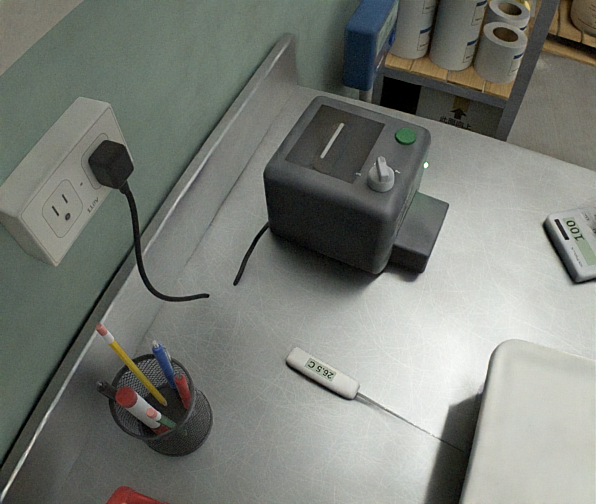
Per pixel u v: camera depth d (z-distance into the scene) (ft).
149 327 1.898
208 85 1.905
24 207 1.049
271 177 1.745
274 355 1.821
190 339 1.866
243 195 2.225
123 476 1.595
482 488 1.242
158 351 1.374
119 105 1.429
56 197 1.144
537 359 1.437
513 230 2.069
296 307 1.922
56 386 1.441
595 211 2.036
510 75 4.335
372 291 1.944
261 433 1.668
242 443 1.651
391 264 2.005
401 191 1.673
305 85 3.049
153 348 1.375
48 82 1.124
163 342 1.863
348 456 1.613
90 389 1.594
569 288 1.906
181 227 1.891
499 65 4.240
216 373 1.791
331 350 1.822
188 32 1.635
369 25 2.919
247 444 1.649
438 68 4.536
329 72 3.464
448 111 4.938
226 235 2.113
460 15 4.004
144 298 1.782
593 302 1.865
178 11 1.532
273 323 1.890
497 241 2.043
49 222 1.147
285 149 1.785
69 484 1.578
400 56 4.628
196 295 1.898
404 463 1.589
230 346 1.846
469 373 1.745
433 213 1.951
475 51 4.687
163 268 1.854
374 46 2.989
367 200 1.650
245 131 2.173
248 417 1.700
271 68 2.211
